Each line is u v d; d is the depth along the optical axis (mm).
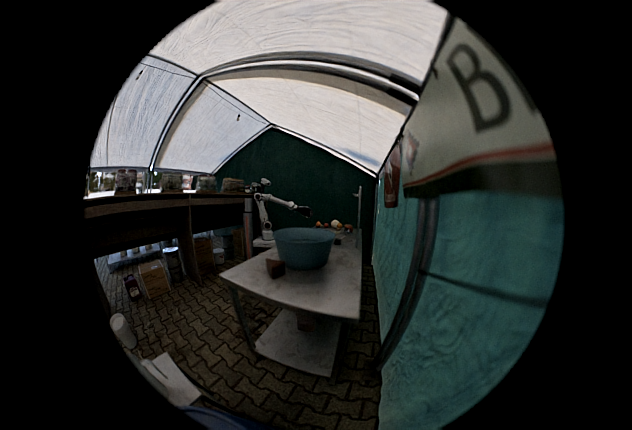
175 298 905
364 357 736
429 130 340
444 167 293
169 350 297
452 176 259
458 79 116
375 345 846
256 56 510
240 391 320
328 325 947
